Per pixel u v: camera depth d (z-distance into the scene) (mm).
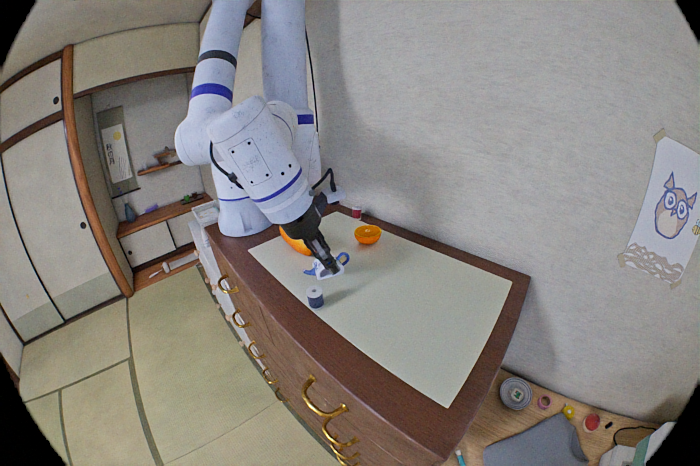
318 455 809
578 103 303
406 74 542
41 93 648
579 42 252
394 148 647
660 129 184
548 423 352
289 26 520
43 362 589
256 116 297
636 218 266
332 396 361
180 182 2588
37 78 547
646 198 241
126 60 1201
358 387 288
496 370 285
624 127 247
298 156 631
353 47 616
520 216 461
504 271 497
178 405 921
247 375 1212
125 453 478
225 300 1107
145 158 2172
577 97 300
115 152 1857
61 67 721
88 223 1307
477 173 506
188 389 1039
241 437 845
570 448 261
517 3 300
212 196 2581
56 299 1052
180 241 2431
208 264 1118
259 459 750
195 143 393
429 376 294
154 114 2103
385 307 428
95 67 1000
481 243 550
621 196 285
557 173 377
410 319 398
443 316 397
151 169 2089
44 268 950
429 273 511
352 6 560
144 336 1320
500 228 504
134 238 1970
